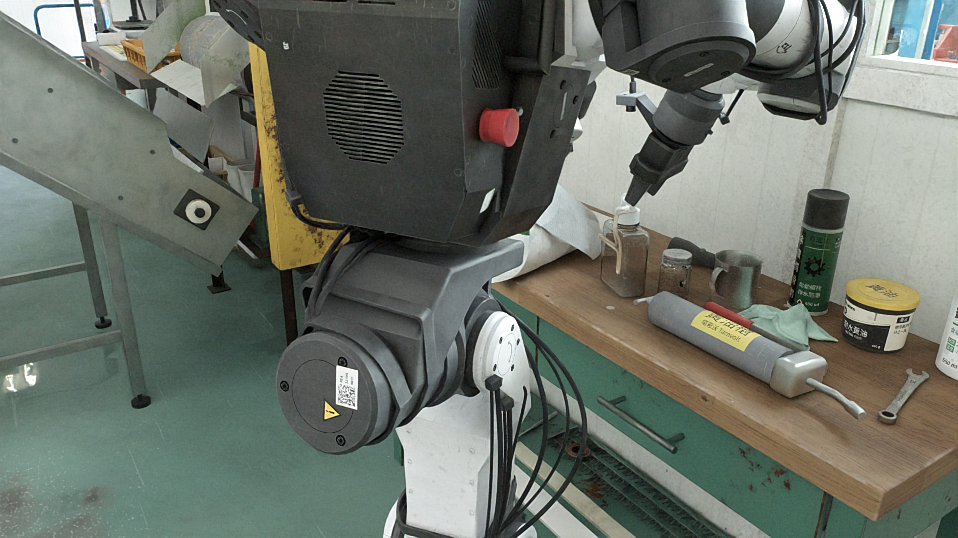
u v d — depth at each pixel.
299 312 3.112
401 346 0.700
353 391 0.669
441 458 0.933
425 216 0.680
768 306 1.324
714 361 1.166
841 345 1.216
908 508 1.050
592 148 1.880
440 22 0.592
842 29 0.778
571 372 1.401
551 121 0.741
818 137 1.351
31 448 2.273
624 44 0.668
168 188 2.303
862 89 1.269
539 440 1.988
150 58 2.817
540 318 1.448
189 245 2.394
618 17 0.675
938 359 1.144
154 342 2.873
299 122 0.700
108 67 4.060
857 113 1.306
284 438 2.325
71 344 2.299
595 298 1.370
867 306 1.176
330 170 0.707
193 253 2.383
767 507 1.081
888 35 10.185
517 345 0.856
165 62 3.782
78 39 7.464
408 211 0.686
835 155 1.353
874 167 1.302
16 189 4.603
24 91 2.019
